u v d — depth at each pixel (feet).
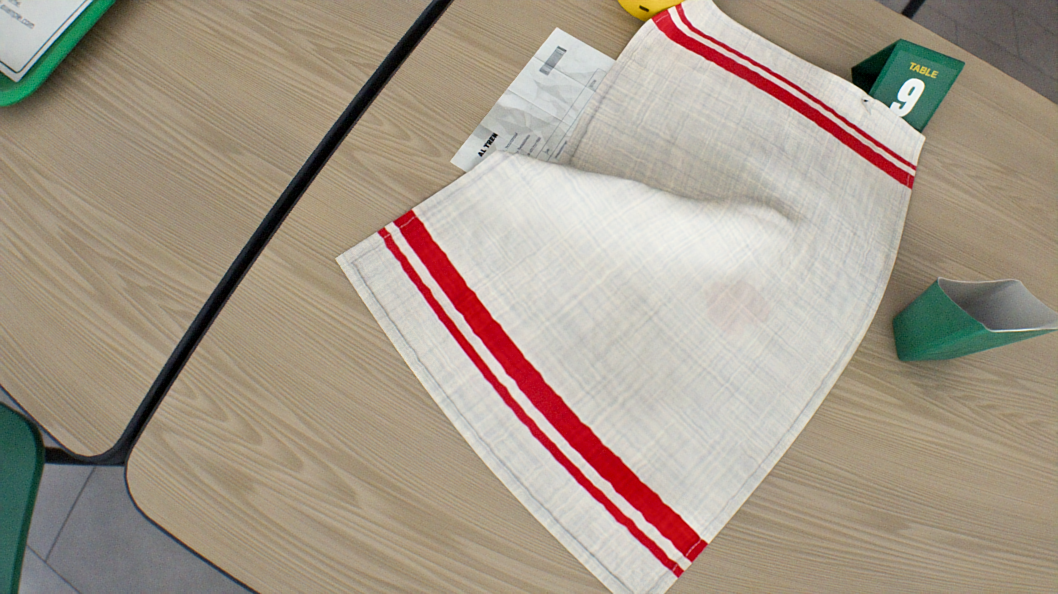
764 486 1.242
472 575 1.008
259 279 1.235
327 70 1.585
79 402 0.953
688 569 1.103
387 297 1.293
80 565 2.081
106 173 1.249
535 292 1.389
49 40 1.371
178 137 1.359
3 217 1.093
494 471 1.139
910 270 1.675
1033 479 1.357
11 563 1.138
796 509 1.222
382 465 1.092
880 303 1.589
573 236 1.485
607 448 1.219
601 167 1.624
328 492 1.030
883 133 1.935
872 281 1.619
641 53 1.884
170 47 1.489
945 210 1.837
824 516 1.222
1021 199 1.955
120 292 1.115
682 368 1.363
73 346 1.011
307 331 1.204
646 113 1.761
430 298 1.318
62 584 1.959
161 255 1.192
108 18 1.478
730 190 1.678
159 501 0.907
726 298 1.493
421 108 1.595
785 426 1.332
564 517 1.116
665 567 1.093
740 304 1.493
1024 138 2.145
